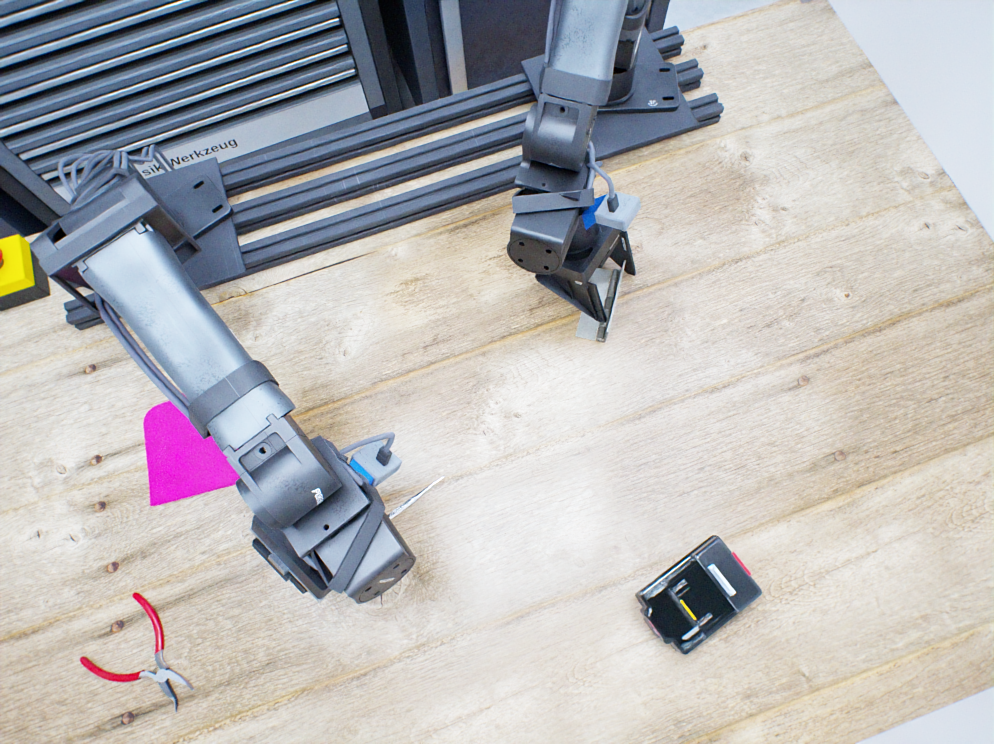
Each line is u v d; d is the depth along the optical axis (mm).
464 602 771
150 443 842
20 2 1189
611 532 790
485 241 921
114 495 827
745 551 778
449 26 1536
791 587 763
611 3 581
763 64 999
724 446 818
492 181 916
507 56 1744
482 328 880
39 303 916
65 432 855
